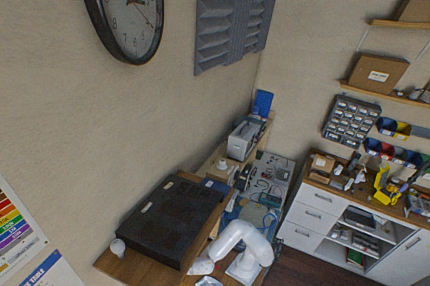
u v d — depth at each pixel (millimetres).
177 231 834
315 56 1595
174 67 770
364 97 1644
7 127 379
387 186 1722
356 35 1441
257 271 1367
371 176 1985
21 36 357
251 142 1483
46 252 564
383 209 1677
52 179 504
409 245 1783
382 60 1345
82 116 512
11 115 378
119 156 703
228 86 1353
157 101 766
